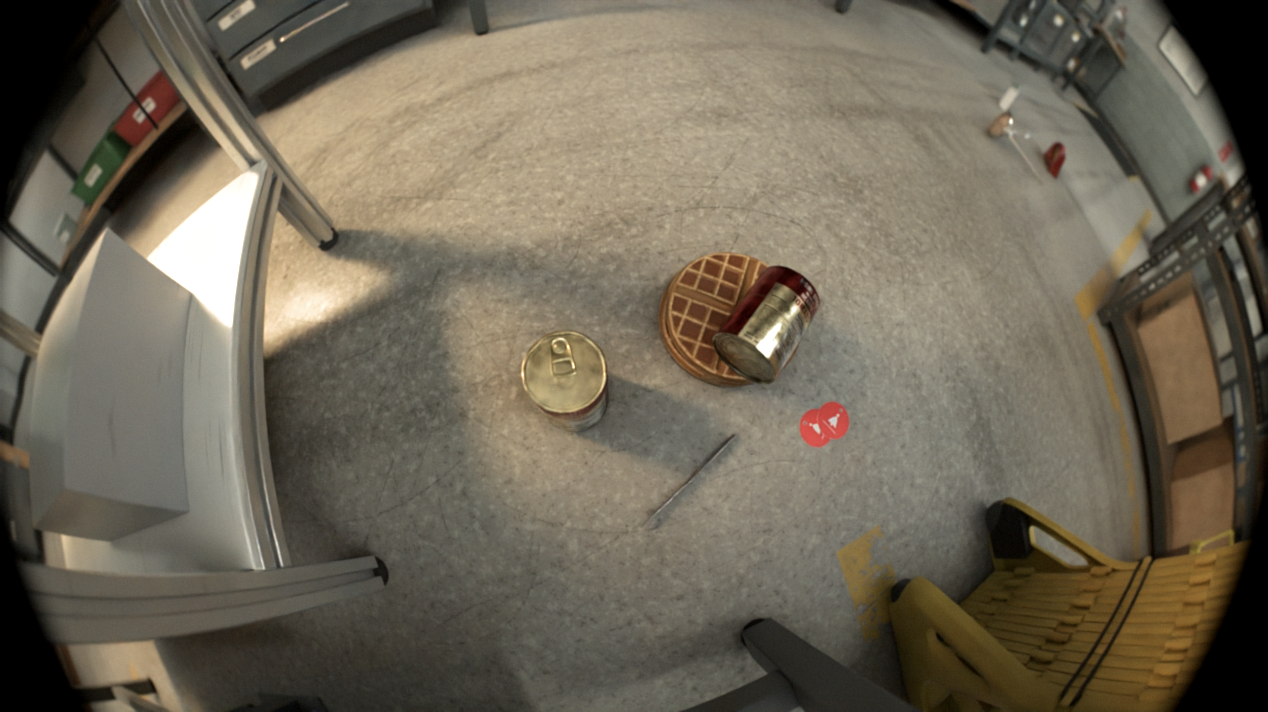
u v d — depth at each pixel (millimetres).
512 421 491
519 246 567
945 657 299
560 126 649
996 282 598
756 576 442
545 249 566
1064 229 699
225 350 263
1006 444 496
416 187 603
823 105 715
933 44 989
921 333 550
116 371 149
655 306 544
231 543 211
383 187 604
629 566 443
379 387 496
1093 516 443
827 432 497
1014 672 192
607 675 398
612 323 534
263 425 291
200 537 206
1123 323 516
